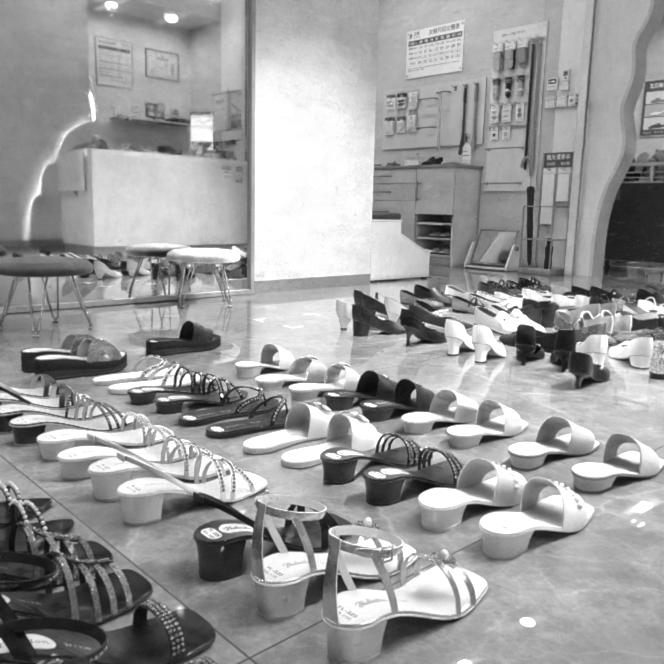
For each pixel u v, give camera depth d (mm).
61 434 1229
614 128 4872
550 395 1724
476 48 5630
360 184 4034
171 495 1076
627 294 3995
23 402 1467
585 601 808
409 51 6126
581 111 4926
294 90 3615
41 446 1199
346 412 1331
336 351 2196
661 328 2525
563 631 749
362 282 4156
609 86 4868
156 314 2853
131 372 1811
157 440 1308
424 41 5995
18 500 964
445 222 5897
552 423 1327
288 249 3738
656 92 9107
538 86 5249
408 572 863
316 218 3842
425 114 6054
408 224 5867
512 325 2550
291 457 1215
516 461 1214
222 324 2649
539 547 936
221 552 823
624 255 5416
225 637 724
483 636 736
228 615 763
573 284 4497
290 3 3520
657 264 6588
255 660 688
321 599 799
